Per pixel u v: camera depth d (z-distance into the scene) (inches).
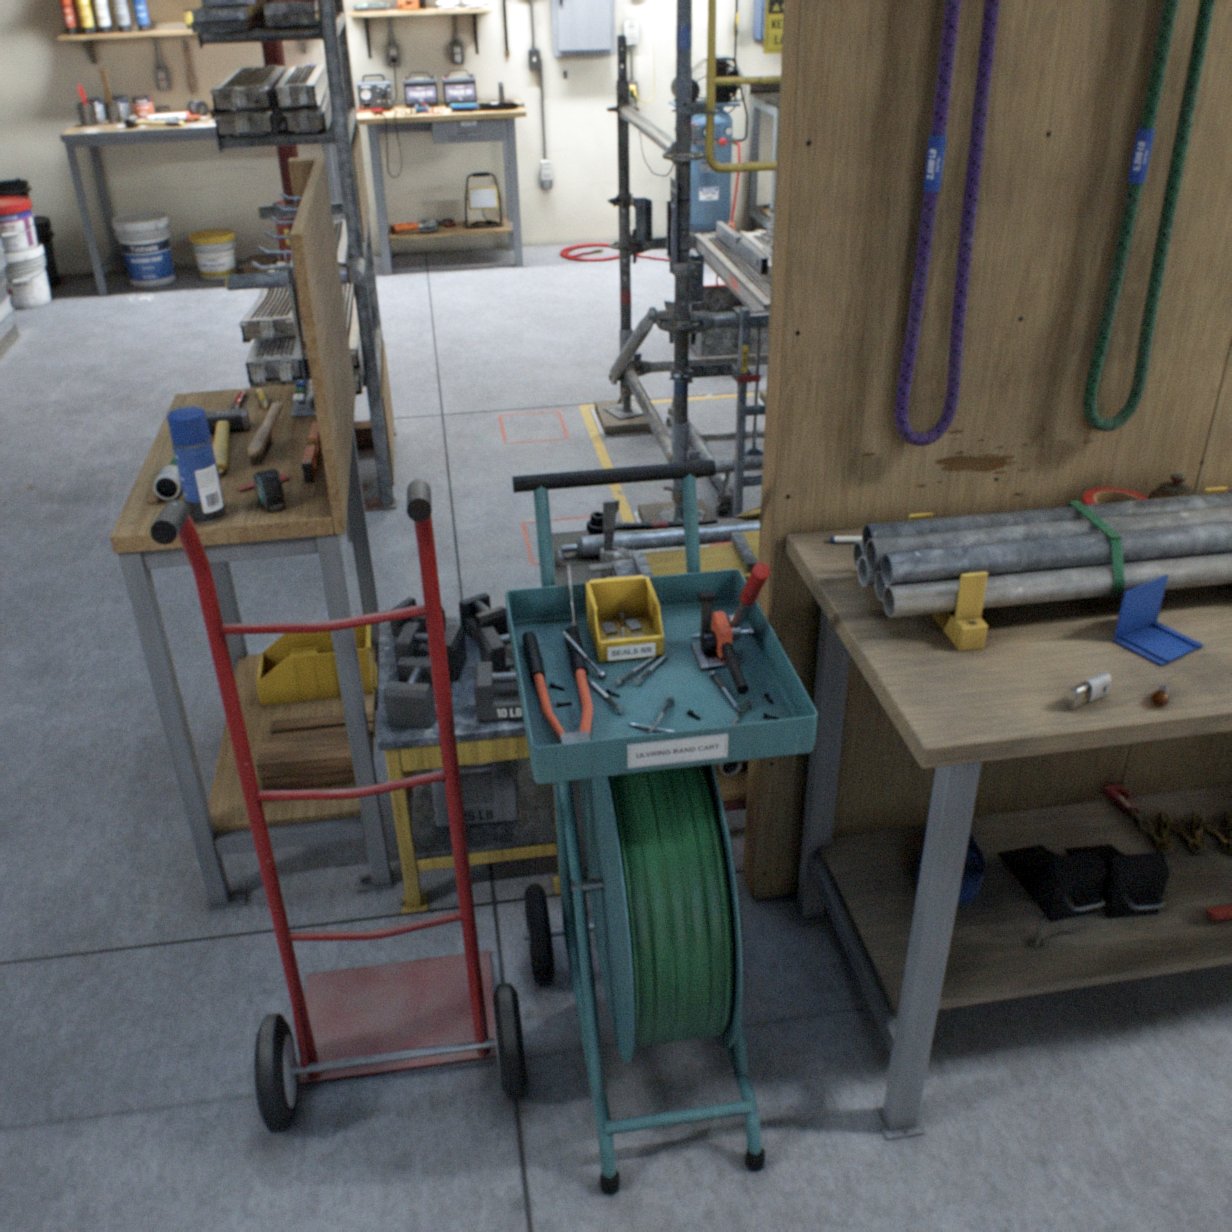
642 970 69.10
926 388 78.85
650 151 297.74
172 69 271.08
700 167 284.99
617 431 191.96
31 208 280.87
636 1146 80.47
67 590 150.02
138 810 112.19
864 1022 89.21
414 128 283.13
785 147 71.47
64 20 258.61
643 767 64.61
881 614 72.91
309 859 105.95
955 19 65.70
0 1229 75.65
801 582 84.97
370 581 118.65
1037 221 74.24
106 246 288.00
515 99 284.96
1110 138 72.30
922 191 72.12
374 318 183.72
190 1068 86.53
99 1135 81.70
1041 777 98.53
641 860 69.23
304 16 138.80
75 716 125.82
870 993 83.01
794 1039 87.99
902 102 69.25
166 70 269.37
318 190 90.16
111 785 115.54
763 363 195.52
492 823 101.05
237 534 83.88
